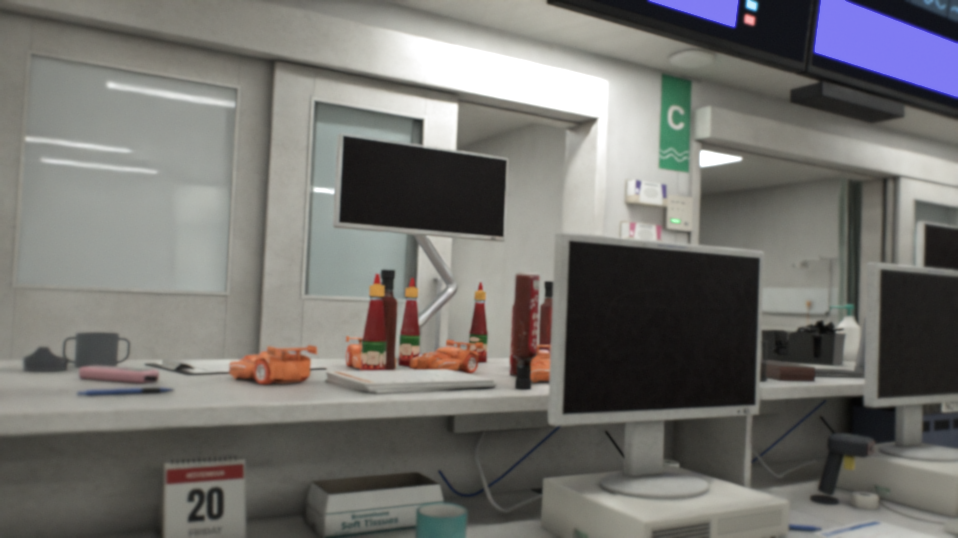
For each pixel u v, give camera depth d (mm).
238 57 3132
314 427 1438
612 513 1220
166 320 2983
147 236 2964
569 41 3954
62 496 1226
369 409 1220
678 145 4424
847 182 5644
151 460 1294
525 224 5857
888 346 1687
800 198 7985
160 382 1331
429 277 3512
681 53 4010
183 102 3035
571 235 1257
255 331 3157
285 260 3175
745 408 1455
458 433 1594
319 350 3245
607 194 4159
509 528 1384
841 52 2350
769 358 2553
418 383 1357
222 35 2995
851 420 2265
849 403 2261
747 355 1458
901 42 2494
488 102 3731
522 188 5924
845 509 1613
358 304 3336
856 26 2372
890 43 2465
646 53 4091
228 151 3122
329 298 3266
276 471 1401
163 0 2886
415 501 1361
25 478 1201
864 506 1622
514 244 5982
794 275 7999
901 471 1675
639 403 1324
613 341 1297
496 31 3810
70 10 2728
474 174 1985
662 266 1354
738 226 8698
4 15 2718
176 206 3019
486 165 2004
